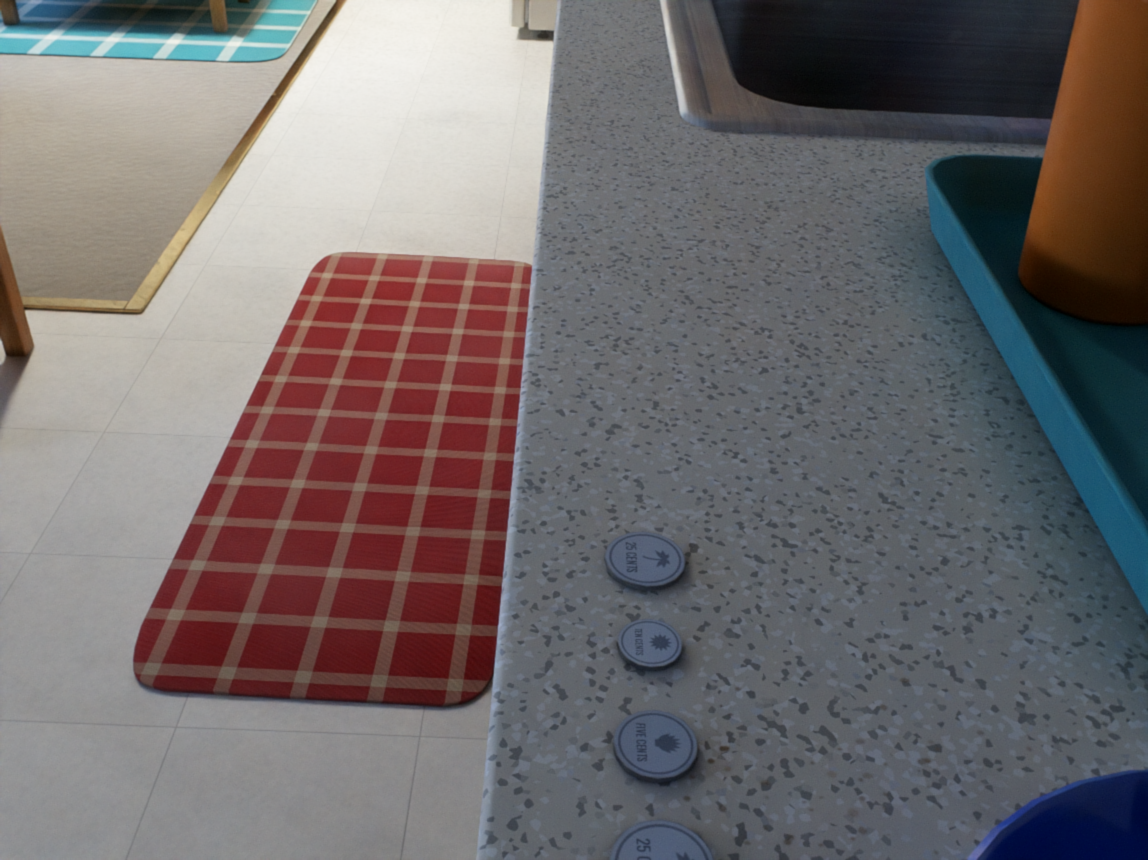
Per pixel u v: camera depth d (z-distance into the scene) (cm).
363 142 297.8
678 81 68.4
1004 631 31.7
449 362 210.3
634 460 37.5
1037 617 32.2
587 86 67.8
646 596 32.2
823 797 26.9
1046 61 99.7
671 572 32.8
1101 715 29.4
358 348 213.0
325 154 290.1
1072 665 30.8
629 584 32.4
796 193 56.1
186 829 128.4
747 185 56.6
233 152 286.3
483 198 272.2
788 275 48.8
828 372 42.5
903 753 28.1
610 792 26.8
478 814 131.7
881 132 62.9
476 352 213.7
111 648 150.1
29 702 142.2
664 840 25.6
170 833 127.9
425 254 246.9
